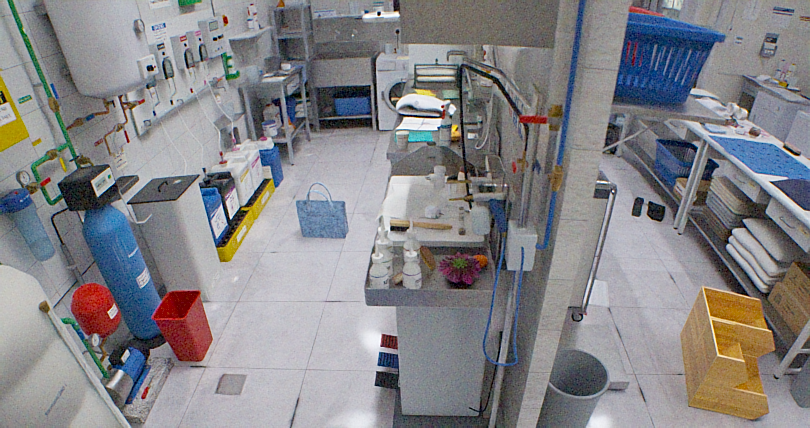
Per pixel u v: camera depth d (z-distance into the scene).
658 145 3.954
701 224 3.293
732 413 2.210
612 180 4.361
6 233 1.711
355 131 5.394
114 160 2.430
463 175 1.840
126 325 2.679
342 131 5.410
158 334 2.600
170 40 2.792
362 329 2.729
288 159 4.764
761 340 2.197
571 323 2.763
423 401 2.101
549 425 2.024
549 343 1.546
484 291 1.419
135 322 2.455
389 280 1.525
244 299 2.955
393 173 2.065
